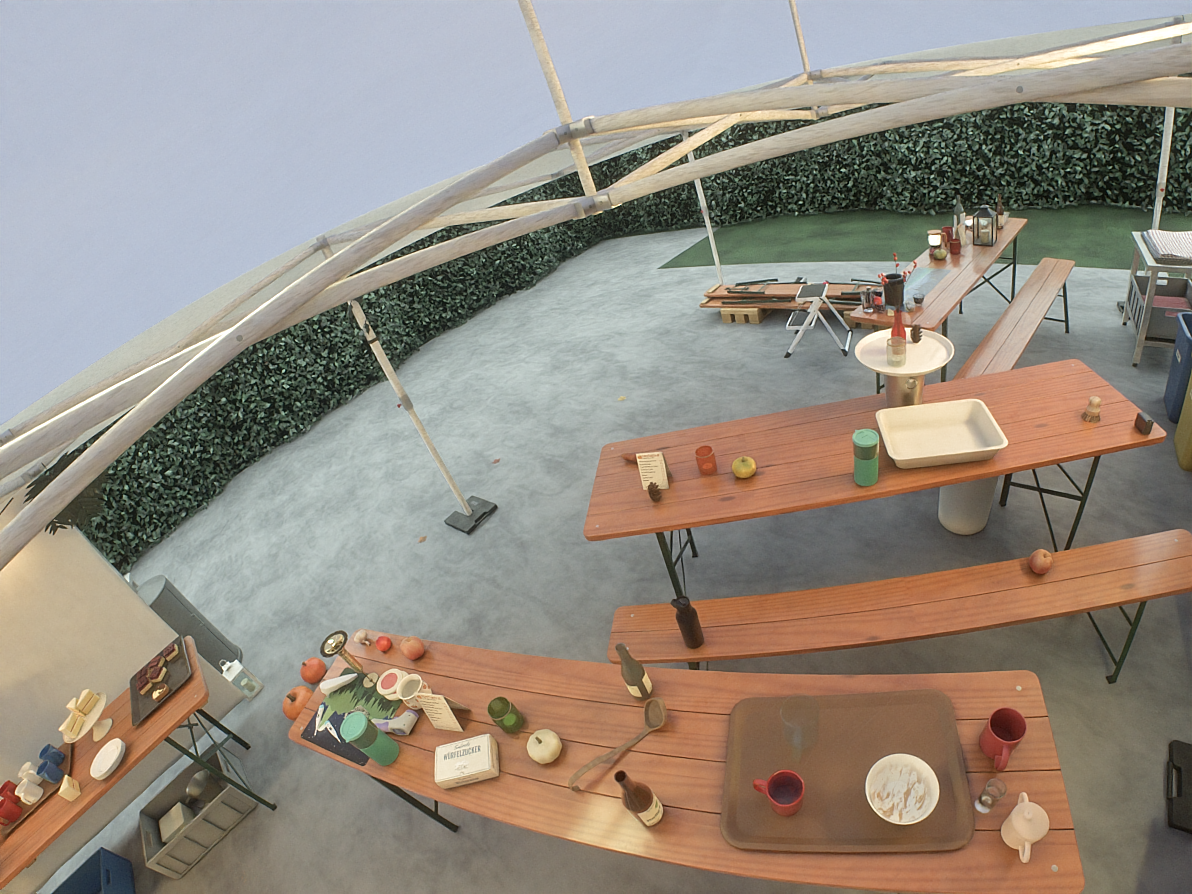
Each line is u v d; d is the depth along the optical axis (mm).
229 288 2285
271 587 3725
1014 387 1740
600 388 4643
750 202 7810
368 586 3352
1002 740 803
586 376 4951
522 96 2343
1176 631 1368
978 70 1682
